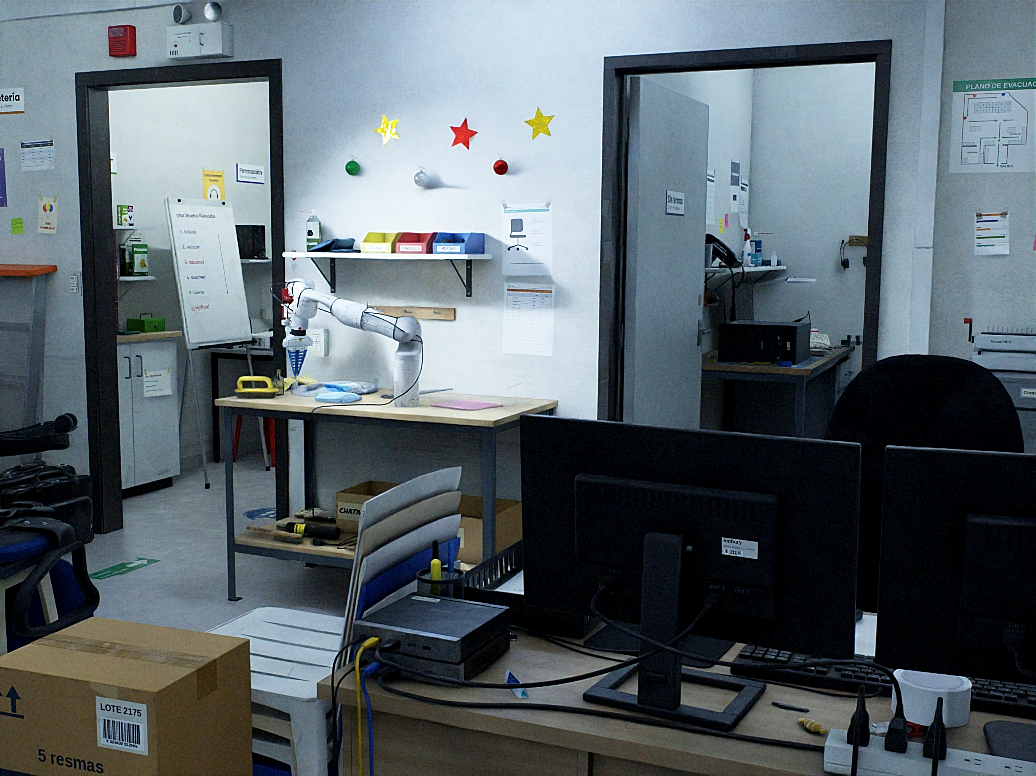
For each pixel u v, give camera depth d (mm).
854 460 1470
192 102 6994
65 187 5348
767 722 1564
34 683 1617
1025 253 3747
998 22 3704
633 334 4464
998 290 3792
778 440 1514
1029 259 3744
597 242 4332
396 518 1938
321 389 4510
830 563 1509
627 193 4694
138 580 4734
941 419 2477
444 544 2111
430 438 4714
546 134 4364
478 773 1655
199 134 7071
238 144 7426
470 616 1772
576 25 4272
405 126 4603
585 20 4256
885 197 3902
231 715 1722
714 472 1565
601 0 4223
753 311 6337
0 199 5518
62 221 5378
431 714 1616
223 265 6839
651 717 1577
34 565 3380
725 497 1539
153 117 6690
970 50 3746
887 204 3901
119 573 4831
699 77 5608
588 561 1659
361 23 4631
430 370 4679
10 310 5573
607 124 4253
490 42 4417
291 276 4899
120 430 6124
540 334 4466
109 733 1582
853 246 6557
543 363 4476
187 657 1676
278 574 4842
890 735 1387
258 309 7725
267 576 4811
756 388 6390
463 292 4581
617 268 4375
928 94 3774
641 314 4523
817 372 5615
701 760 1461
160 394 6385
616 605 1675
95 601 3454
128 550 5199
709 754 1463
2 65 5421
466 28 4450
